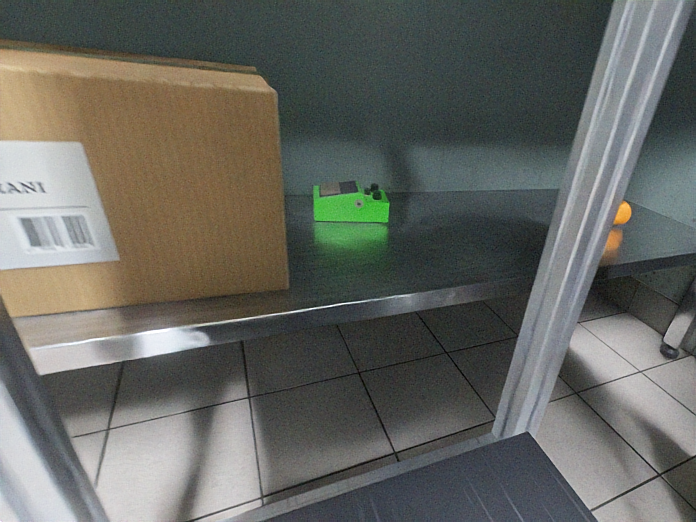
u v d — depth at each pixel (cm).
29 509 27.0
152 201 37.4
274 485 57.6
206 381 72.9
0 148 31.3
